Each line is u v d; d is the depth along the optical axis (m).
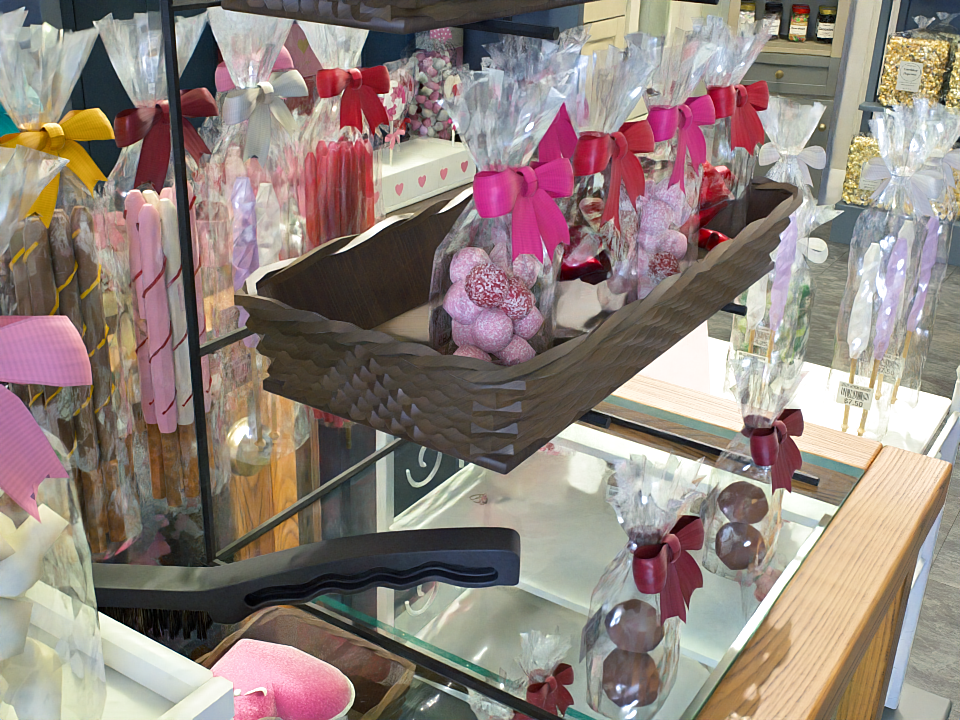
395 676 0.967
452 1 0.455
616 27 4.264
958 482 2.843
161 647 0.301
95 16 1.516
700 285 0.583
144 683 0.302
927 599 2.382
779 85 4.656
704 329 1.100
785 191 0.712
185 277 0.562
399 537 0.562
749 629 0.659
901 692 1.271
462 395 0.456
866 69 4.839
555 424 0.497
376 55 2.039
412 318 0.612
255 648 0.913
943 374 3.449
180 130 0.533
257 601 0.568
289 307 0.497
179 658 0.297
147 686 0.302
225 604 0.564
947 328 3.797
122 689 0.302
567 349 0.464
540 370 0.452
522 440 0.479
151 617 0.587
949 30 4.599
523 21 2.093
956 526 2.652
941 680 2.146
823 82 4.621
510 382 0.448
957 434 1.102
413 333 0.593
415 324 0.605
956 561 2.517
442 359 0.450
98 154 1.576
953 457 1.113
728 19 4.605
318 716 0.865
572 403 0.495
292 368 0.516
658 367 1.087
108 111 1.572
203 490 0.613
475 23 0.491
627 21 4.350
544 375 0.452
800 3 4.794
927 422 1.057
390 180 1.706
